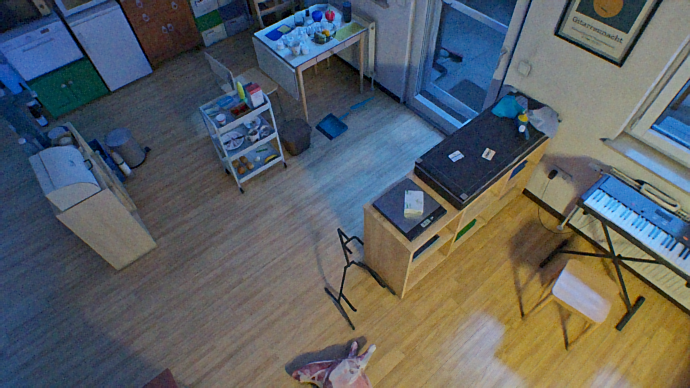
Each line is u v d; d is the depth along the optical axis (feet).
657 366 8.423
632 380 8.289
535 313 9.183
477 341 8.878
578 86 8.207
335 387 7.934
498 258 10.017
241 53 15.422
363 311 9.378
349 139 12.574
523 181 10.634
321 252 10.318
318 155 12.240
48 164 8.173
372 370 8.619
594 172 8.655
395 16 11.358
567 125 8.900
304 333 9.137
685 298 8.523
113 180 10.147
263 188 11.593
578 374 8.401
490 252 10.122
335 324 9.228
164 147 12.701
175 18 14.215
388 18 11.634
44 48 12.090
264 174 11.894
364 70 13.512
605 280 7.949
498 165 8.021
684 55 6.851
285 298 9.639
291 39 11.452
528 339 8.857
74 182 7.951
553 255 9.917
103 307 9.689
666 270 8.532
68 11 12.233
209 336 9.183
